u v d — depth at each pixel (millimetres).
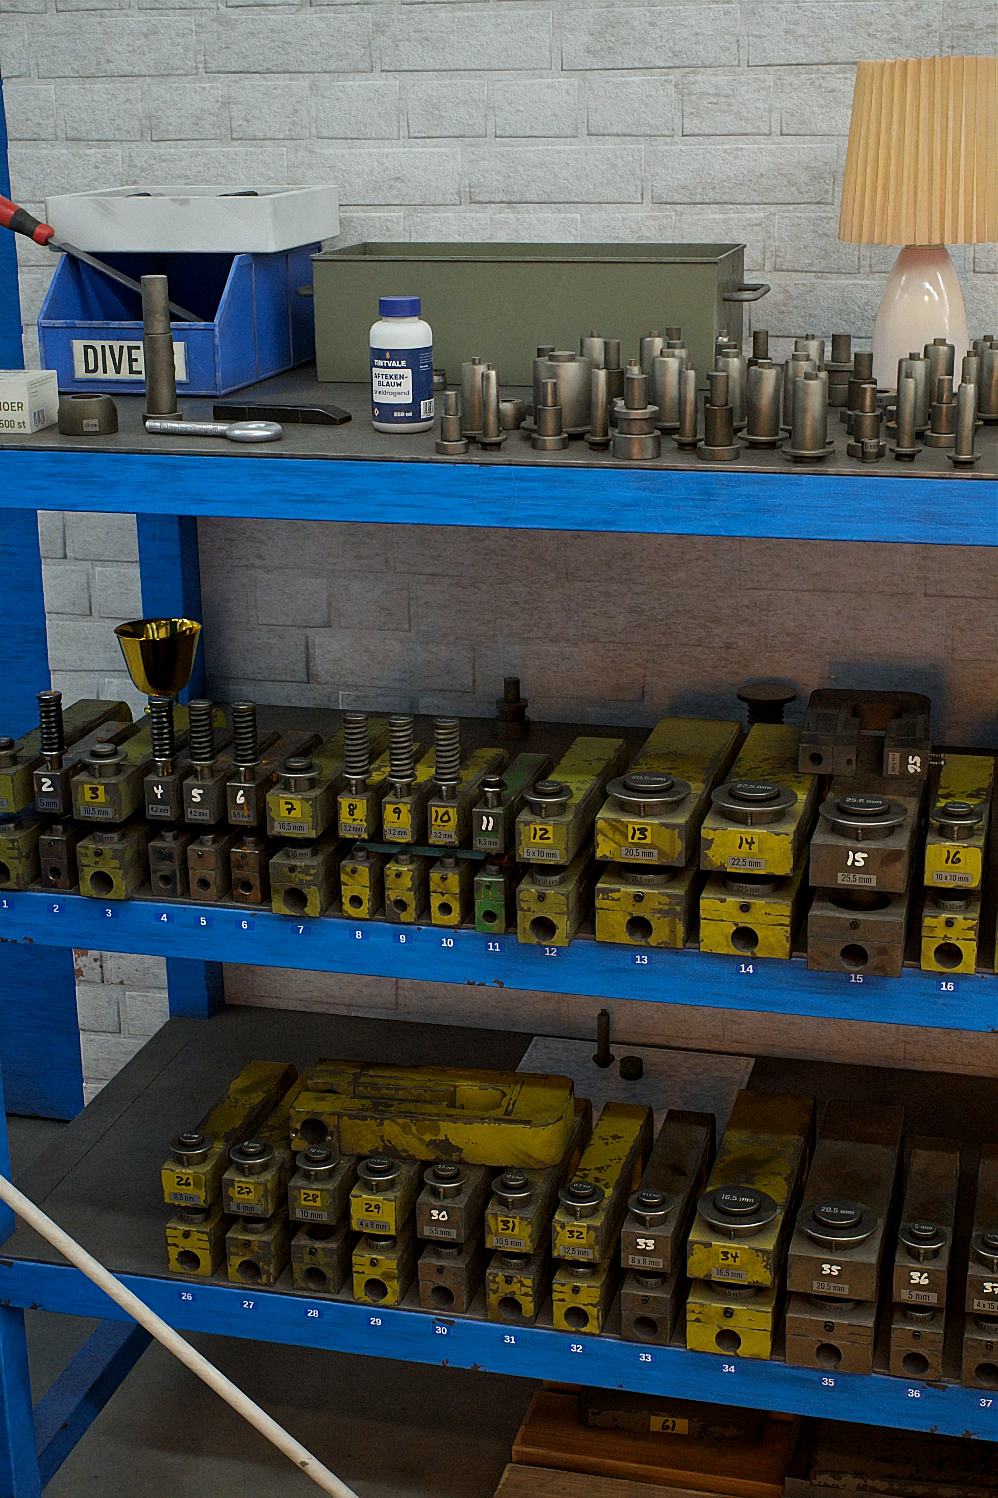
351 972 2130
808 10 2409
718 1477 2467
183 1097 2700
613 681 2704
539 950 2070
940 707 2607
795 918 2010
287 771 2081
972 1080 2713
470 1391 2868
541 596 2694
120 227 2387
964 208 2161
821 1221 2099
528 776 2117
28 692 3382
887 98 2152
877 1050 2761
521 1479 2467
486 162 2549
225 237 2362
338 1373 2912
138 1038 3044
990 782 2080
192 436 2078
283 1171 2286
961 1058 2735
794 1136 2315
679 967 2039
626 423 1916
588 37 2477
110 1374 2687
